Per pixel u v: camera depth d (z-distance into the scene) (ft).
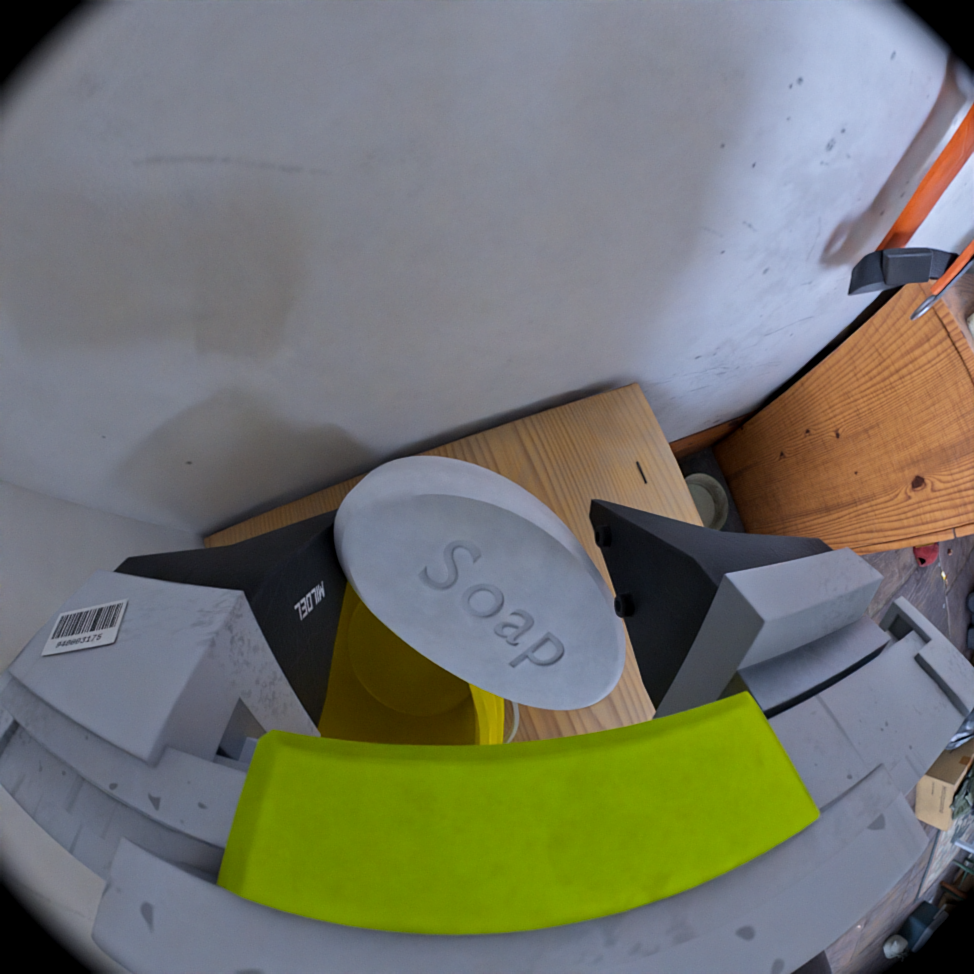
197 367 0.540
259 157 0.268
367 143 0.315
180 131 0.176
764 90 0.245
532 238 0.569
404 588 0.278
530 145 0.380
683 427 2.360
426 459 0.293
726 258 0.716
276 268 0.444
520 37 0.209
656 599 0.220
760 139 0.353
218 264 0.382
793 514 2.270
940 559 2.527
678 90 0.283
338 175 0.345
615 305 0.836
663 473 1.141
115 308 0.325
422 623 0.295
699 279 0.791
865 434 1.405
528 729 0.969
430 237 0.507
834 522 1.825
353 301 0.581
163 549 1.018
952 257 0.269
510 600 0.296
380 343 0.719
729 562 0.174
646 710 0.952
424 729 0.879
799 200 0.502
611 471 1.156
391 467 0.270
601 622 0.300
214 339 0.506
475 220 0.499
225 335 0.512
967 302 0.598
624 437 1.181
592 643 0.303
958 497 0.785
